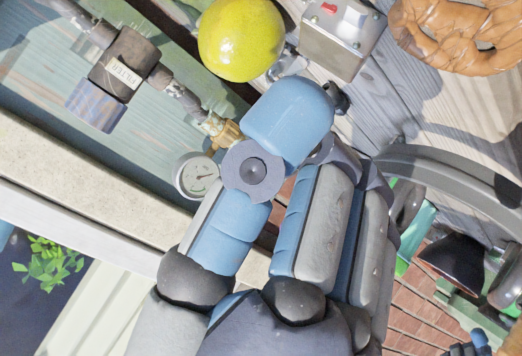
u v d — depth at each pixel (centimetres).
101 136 47.2
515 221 20.3
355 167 9.0
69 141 45.2
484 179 21.4
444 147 30.4
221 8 23.9
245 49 24.3
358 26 19.0
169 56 48.5
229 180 7.6
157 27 46.5
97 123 31.8
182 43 50.6
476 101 20.8
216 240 7.5
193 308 7.4
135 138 49.7
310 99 7.4
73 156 44.2
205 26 24.6
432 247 55.2
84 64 43.2
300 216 7.9
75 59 42.4
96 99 31.1
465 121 23.9
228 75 26.2
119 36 31.6
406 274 105.8
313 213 7.8
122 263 61.9
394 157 27.2
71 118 44.4
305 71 35.8
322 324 6.7
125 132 48.7
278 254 7.6
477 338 36.1
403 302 111.1
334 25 19.3
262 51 24.8
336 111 35.0
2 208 48.8
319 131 7.7
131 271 63.4
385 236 9.5
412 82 24.1
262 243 71.5
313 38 20.9
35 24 38.8
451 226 55.4
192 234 7.6
